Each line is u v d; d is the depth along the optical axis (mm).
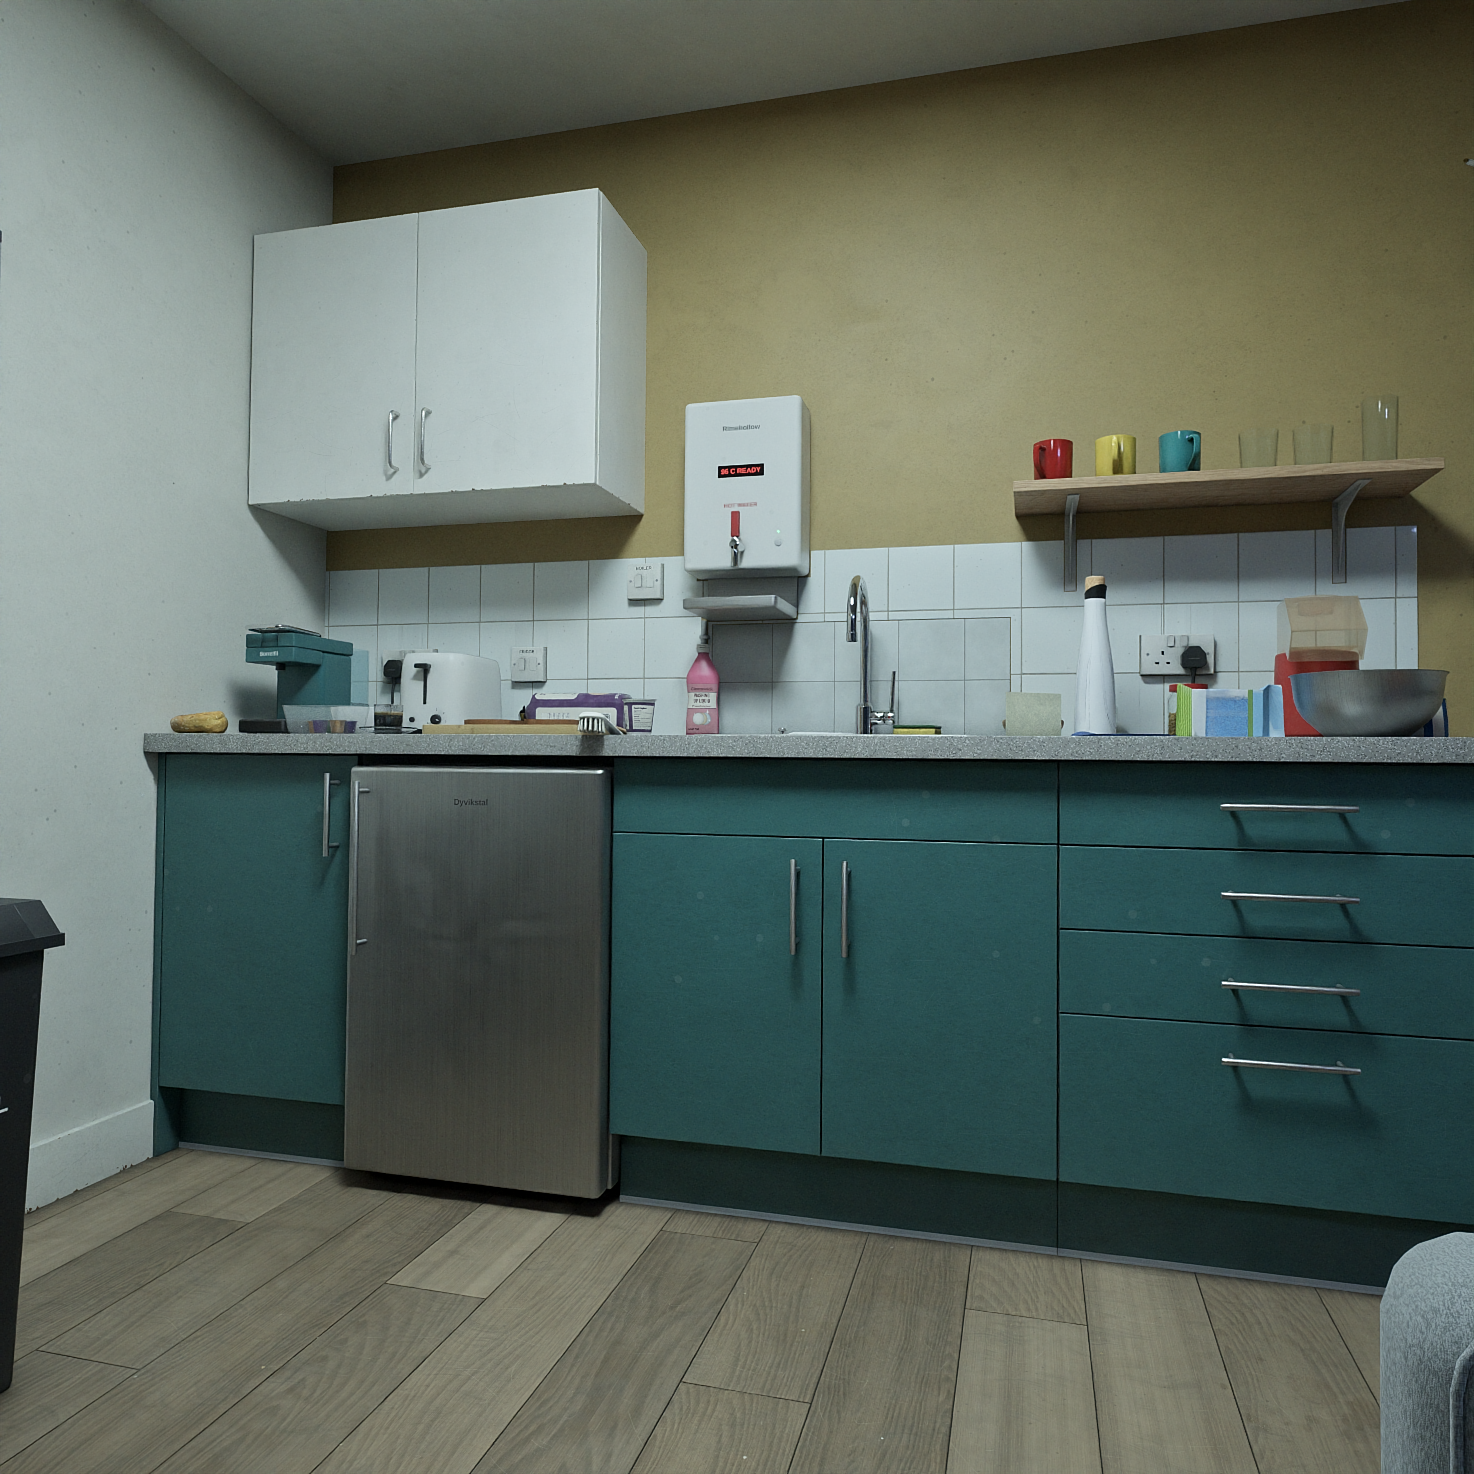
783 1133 1983
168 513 2400
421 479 2508
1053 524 2445
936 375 2523
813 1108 1970
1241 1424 1429
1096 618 2170
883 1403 1469
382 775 2175
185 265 2448
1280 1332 1660
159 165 2374
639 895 2068
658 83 2589
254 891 2293
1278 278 2337
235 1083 2292
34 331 2077
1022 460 2466
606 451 2460
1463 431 2237
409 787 2158
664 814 2059
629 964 2069
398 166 2914
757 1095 1997
